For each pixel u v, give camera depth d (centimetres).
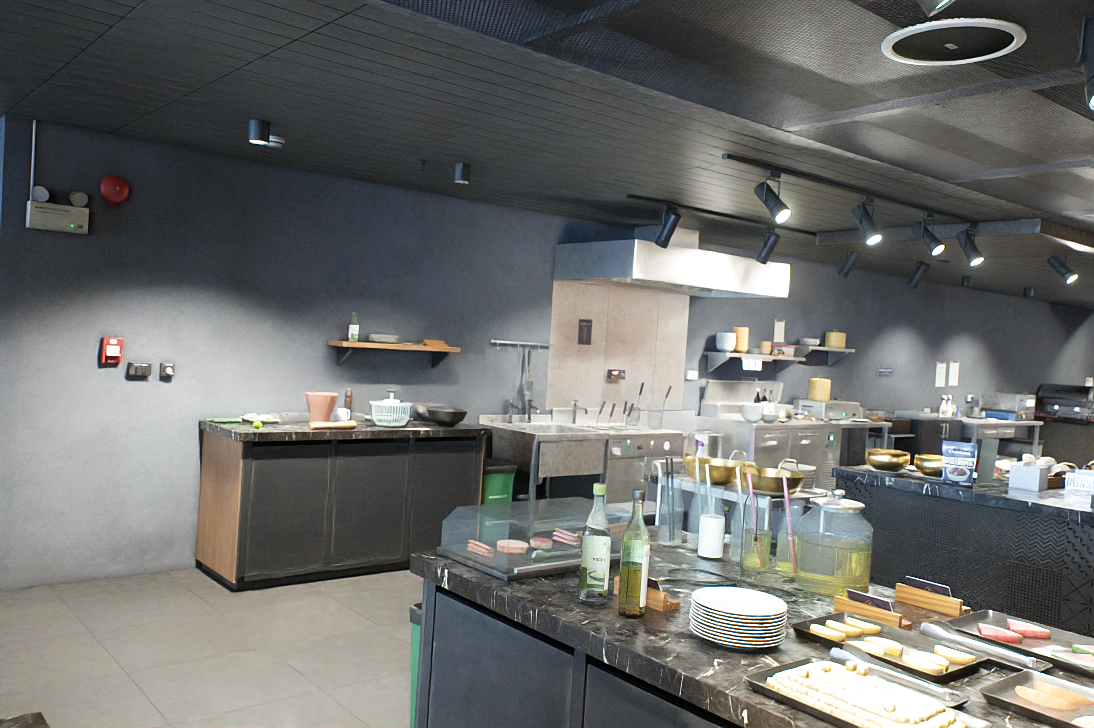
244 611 475.5
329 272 595.8
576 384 738.7
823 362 957.4
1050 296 1200.4
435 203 644.0
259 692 373.7
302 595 509.0
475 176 562.6
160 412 534.0
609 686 193.2
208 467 540.8
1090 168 440.1
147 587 507.8
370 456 553.5
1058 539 354.2
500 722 222.1
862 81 339.5
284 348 579.4
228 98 407.8
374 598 511.3
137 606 474.2
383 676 398.1
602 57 313.1
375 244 615.8
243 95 400.4
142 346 525.6
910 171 467.7
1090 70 234.3
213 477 533.8
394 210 623.5
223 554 517.0
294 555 526.2
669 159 475.0
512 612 214.6
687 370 823.3
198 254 542.3
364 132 458.1
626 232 764.5
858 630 201.2
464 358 667.5
